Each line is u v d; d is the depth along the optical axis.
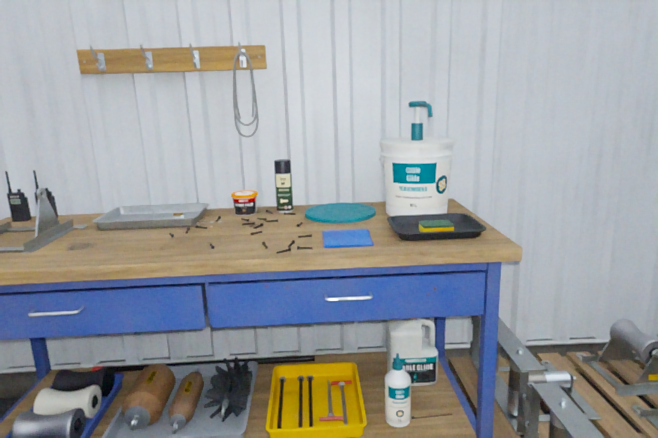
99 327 1.369
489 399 1.482
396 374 1.570
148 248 1.435
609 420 1.713
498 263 1.372
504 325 1.886
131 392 1.626
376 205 1.874
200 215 1.753
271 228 1.602
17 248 1.459
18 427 1.537
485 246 1.341
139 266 1.296
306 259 1.308
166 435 1.597
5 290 1.347
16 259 1.382
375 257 1.313
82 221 1.791
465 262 1.325
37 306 1.347
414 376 1.796
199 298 1.357
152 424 1.653
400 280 1.365
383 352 2.052
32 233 1.651
